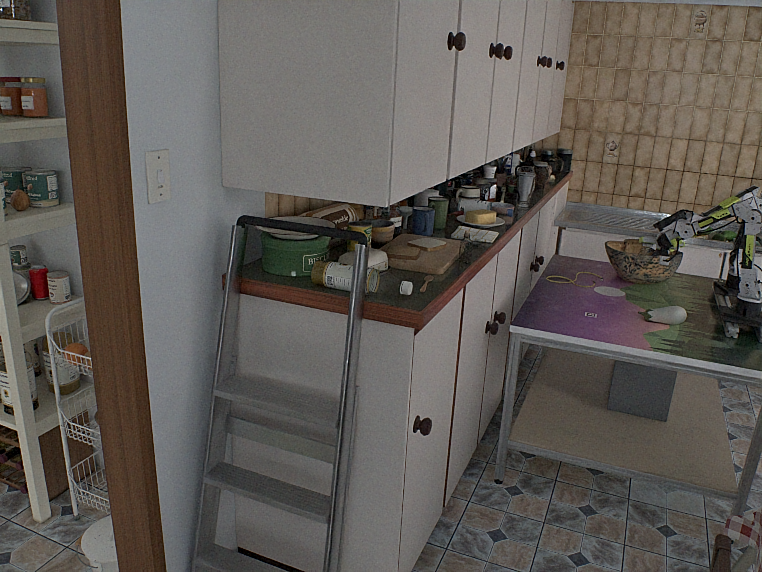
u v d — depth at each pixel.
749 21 3.551
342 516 1.674
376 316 1.603
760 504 2.539
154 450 1.616
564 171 4.109
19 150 2.264
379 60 1.430
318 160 1.562
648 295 2.806
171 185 1.514
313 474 1.857
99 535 1.915
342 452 1.609
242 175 1.661
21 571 2.026
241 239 1.700
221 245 1.741
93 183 1.375
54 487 2.378
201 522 1.783
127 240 1.405
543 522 2.401
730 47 3.627
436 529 2.342
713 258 3.499
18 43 2.095
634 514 2.462
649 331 2.392
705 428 2.666
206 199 1.647
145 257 1.473
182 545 1.796
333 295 1.640
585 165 4.145
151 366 1.555
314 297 1.661
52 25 1.960
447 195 2.947
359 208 2.279
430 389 1.849
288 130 1.571
